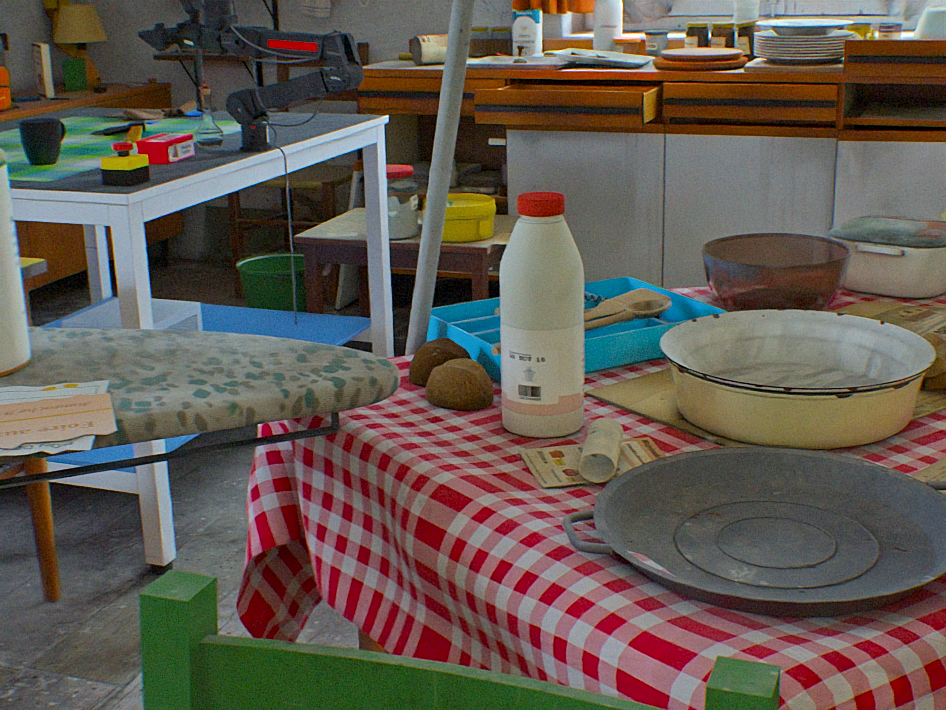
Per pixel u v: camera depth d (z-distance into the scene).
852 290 1.946
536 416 1.402
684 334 1.518
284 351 1.394
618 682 0.993
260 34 2.968
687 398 1.415
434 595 1.260
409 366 1.649
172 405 1.241
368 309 4.470
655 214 4.328
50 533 2.685
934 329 1.697
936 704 0.965
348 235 4.022
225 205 5.487
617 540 1.133
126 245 2.619
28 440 1.154
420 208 5.129
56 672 2.461
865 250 1.891
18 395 1.274
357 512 1.414
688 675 0.947
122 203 2.582
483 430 1.438
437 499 1.262
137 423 1.215
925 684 0.960
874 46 3.889
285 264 4.511
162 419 1.223
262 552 1.671
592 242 4.428
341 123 3.495
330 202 4.758
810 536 1.157
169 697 0.800
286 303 4.294
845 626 1.004
